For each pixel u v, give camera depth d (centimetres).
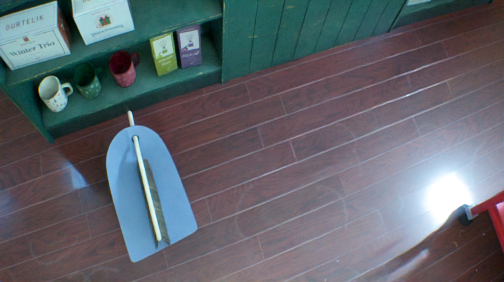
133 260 122.1
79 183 129.5
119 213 125.3
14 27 91.1
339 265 128.0
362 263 128.7
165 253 124.8
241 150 138.1
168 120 139.4
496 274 130.3
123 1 95.7
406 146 143.8
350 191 136.5
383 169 140.1
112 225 126.1
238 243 127.8
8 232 121.7
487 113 152.1
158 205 126.4
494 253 132.9
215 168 135.2
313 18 130.7
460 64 158.6
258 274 125.1
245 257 126.6
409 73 154.4
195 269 124.0
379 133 144.5
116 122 137.6
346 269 127.7
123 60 129.2
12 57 95.5
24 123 134.4
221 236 128.1
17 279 117.2
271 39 132.5
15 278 117.2
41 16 92.6
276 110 144.0
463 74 157.1
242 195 133.0
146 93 131.1
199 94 143.6
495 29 167.7
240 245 127.7
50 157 131.4
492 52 162.9
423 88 152.7
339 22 139.1
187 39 120.6
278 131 141.4
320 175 137.5
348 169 139.0
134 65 130.5
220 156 136.7
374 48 156.6
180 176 133.3
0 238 120.7
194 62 132.7
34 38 92.6
